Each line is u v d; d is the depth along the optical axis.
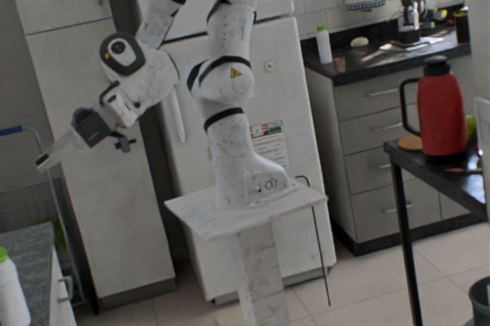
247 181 1.949
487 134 1.580
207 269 3.245
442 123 1.939
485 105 1.557
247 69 1.838
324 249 3.348
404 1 3.492
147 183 3.356
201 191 2.151
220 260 3.248
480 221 3.681
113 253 3.404
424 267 3.365
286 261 3.321
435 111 1.933
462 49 3.327
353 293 3.261
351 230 3.531
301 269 3.348
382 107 3.338
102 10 3.124
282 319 2.102
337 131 3.357
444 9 3.881
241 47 1.870
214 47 1.863
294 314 3.186
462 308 2.995
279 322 2.100
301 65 3.107
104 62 1.656
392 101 3.341
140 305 3.526
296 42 3.076
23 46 3.487
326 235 3.332
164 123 3.177
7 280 1.505
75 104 3.197
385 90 3.320
